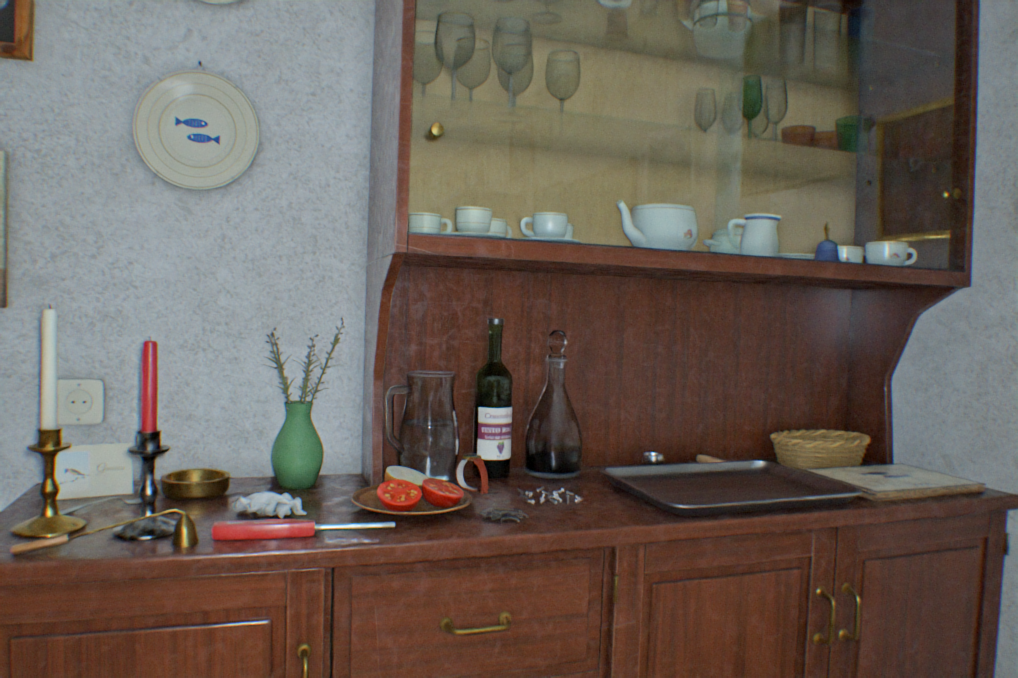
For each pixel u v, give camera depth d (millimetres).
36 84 1259
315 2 1404
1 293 1239
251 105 1358
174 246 1343
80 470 1190
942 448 1668
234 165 1358
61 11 1267
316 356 1432
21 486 1277
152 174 1326
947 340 1663
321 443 1327
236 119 1358
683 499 1305
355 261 1448
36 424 1281
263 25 1376
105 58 1293
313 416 1434
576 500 1271
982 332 1578
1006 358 1522
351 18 1427
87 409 1300
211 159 1351
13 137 1252
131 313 1324
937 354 1688
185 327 1354
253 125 1363
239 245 1379
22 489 1278
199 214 1354
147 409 1012
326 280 1432
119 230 1312
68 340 1293
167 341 1346
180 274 1348
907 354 1770
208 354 1369
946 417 1660
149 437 1010
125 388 1326
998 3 1544
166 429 1351
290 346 1416
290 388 1419
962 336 1626
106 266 1308
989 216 1566
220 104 1349
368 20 1437
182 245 1347
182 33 1331
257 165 1383
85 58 1282
